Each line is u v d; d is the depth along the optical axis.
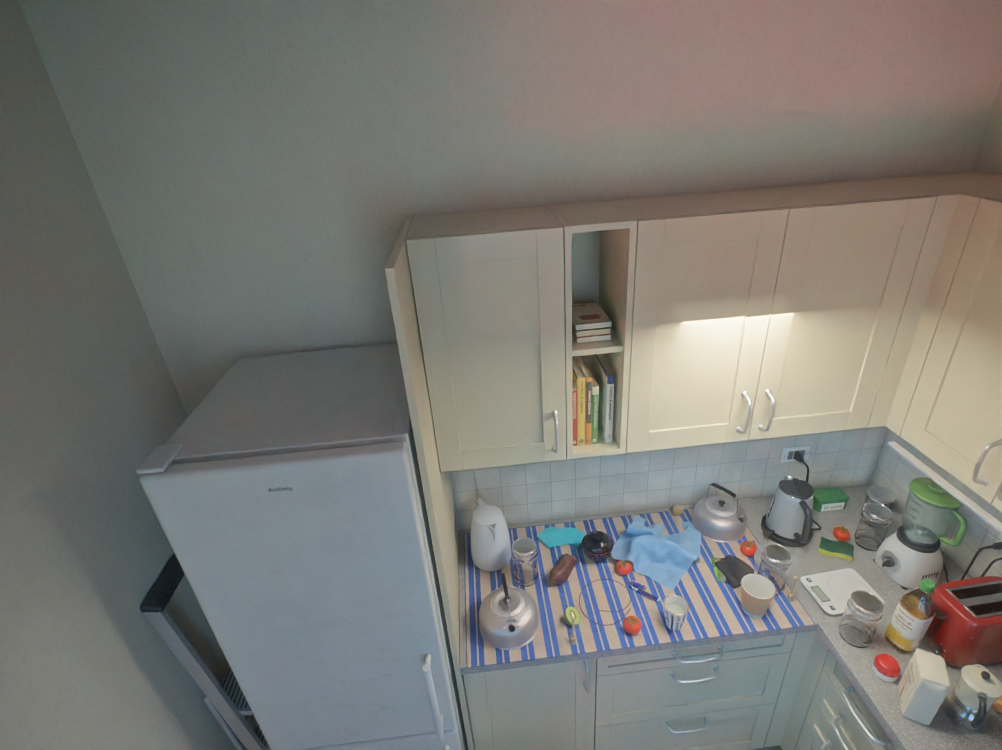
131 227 1.559
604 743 2.009
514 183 1.599
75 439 1.345
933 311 1.505
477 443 1.626
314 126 1.481
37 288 1.272
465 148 1.542
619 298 1.514
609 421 1.673
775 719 2.039
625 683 1.845
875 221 1.404
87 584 1.338
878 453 2.217
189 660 1.628
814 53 1.509
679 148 1.595
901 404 1.652
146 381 1.652
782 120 1.584
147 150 1.472
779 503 1.998
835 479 2.263
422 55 1.426
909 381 1.613
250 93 1.431
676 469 2.159
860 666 1.590
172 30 1.353
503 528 1.942
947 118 1.625
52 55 1.354
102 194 1.512
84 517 1.349
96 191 1.507
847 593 1.797
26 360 1.222
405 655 1.539
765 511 2.191
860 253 1.450
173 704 1.631
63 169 1.392
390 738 1.735
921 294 1.517
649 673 1.831
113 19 1.332
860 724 1.554
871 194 1.458
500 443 1.634
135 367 1.606
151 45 1.363
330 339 1.776
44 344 1.277
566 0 1.398
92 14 1.323
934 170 1.695
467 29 1.408
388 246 1.651
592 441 1.703
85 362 1.404
